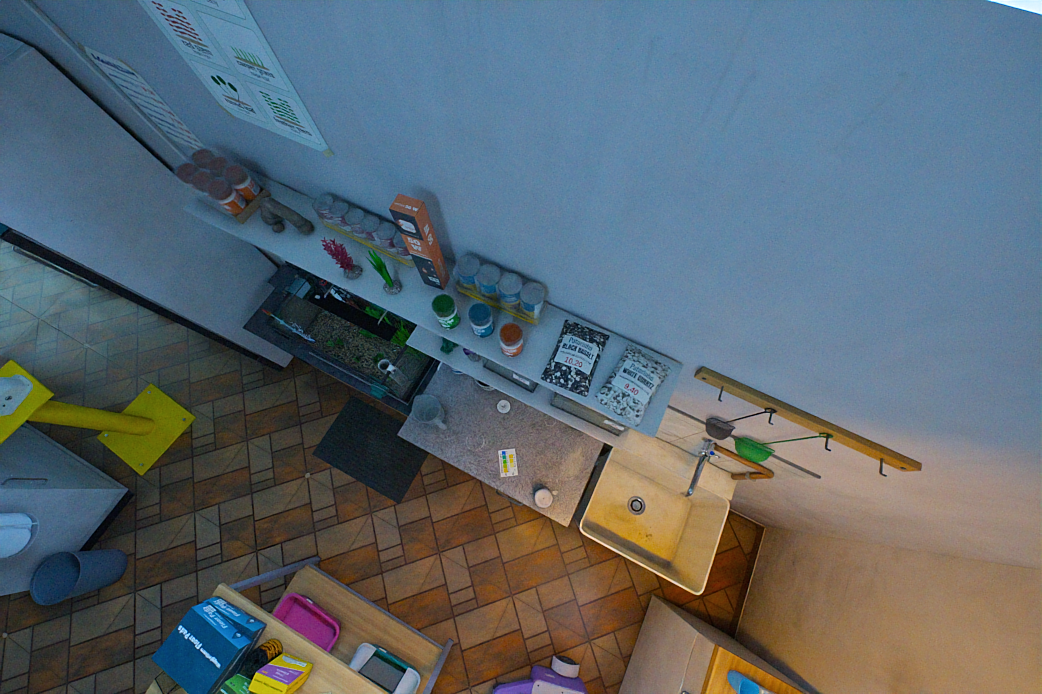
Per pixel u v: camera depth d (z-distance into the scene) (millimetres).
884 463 915
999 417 641
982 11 289
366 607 2045
